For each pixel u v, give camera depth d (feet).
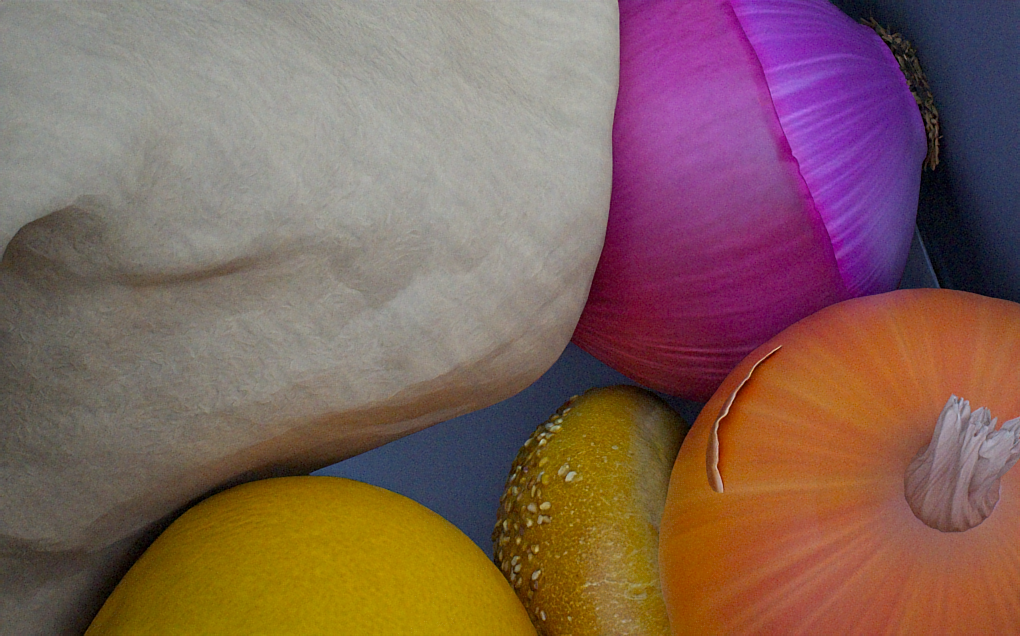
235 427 1.126
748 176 1.195
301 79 1.063
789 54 1.226
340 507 1.151
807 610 1.059
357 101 1.082
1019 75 1.242
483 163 1.131
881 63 1.285
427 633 1.103
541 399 1.469
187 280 1.050
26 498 1.102
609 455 1.237
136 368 1.080
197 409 1.108
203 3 1.049
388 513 1.158
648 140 1.202
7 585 1.132
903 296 1.153
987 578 1.035
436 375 1.158
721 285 1.205
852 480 1.056
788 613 1.064
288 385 1.115
